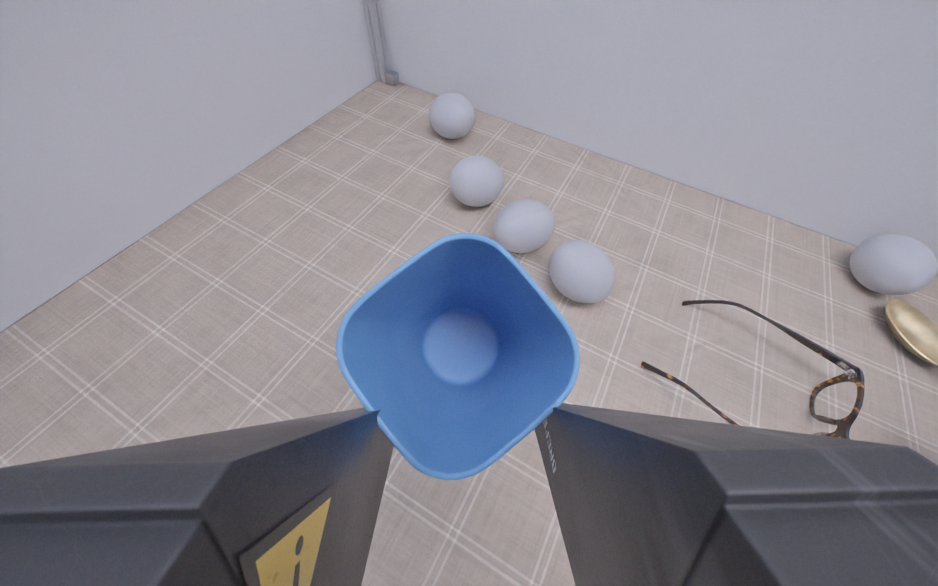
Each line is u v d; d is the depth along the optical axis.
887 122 0.357
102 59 0.310
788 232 0.463
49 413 0.295
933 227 0.402
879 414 0.333
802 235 0.462
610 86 0.458
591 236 0.440
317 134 0.526
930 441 0.321
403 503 0.273
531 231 0.370
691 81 0.412
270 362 0.329
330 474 0.063
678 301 0.393
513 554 0.259
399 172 0.488
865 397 0.342
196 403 0.306
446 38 0.519
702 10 0.363
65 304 0.351
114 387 0.309
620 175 0.510
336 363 0.332
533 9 0.437
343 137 0.525
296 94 0.494
